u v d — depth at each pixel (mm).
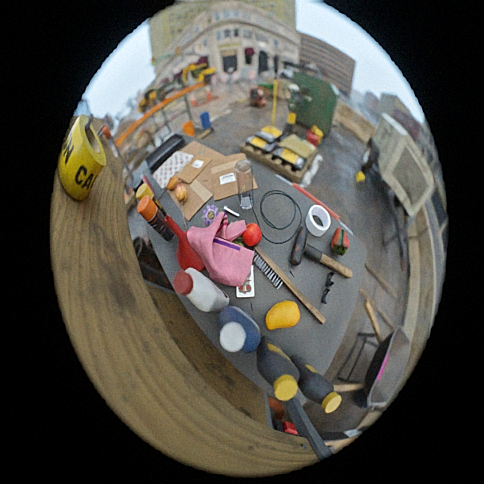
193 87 1872
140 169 818
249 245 430
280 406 631
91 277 61
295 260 394
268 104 3759
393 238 1008
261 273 422
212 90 6642
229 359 305
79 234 53
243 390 395
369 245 1273
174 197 591
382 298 921
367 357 646
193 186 611
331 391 105
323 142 2372
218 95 5138
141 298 169
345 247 368
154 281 812
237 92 5098
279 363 167
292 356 292
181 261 404
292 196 553
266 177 611
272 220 505
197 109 4099
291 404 194
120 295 114
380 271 1086
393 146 757
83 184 59
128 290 143
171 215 548
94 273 71
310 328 330
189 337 495
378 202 1599
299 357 271
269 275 391
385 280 1010
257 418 233
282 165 1925
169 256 460
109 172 263
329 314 339
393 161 843
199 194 582
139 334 105
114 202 242
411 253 918
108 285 95
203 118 2576
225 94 5072
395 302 805
